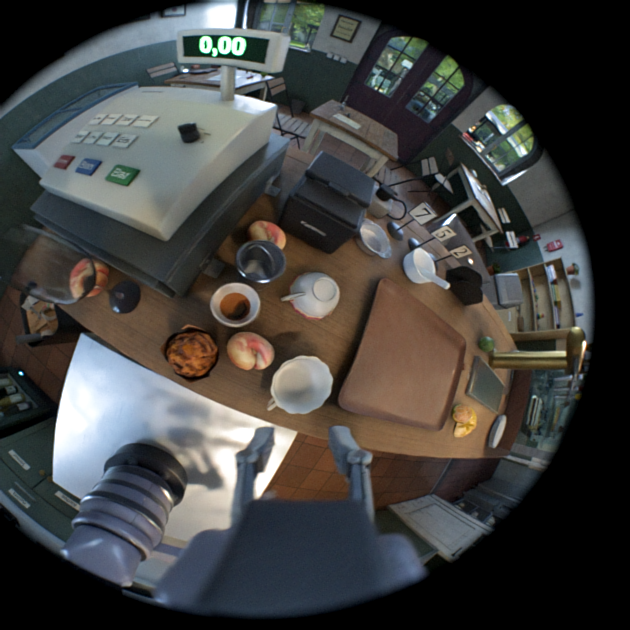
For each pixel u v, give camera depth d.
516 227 1.342
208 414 0.353
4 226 0.703
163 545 0.132
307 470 1.111
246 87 0.869
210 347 0.247
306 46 2.328
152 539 0.125
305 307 0.317
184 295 0.305
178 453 0.325
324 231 0.303
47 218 0.193
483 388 0.379
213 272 0.327
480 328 0.443
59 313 0.645
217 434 0.347
